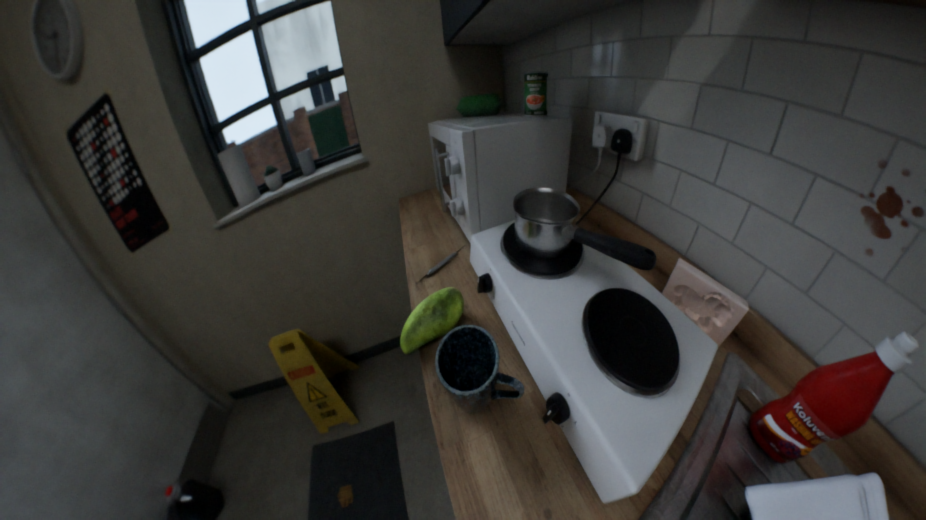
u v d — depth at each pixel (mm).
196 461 475
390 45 637
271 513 518
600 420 167
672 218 348
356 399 1064
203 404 662
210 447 598
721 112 201
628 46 327
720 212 243
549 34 530
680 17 206
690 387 155
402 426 955
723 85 183
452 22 548
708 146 240
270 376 1012
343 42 561
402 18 605
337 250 906
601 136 427
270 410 933
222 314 711
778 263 150
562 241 338
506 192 507
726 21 141
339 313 1056
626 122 373
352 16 532
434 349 343
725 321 211
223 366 809
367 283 1055
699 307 260
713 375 198
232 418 825
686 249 326
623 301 262
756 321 185
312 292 931
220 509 417
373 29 584
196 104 425
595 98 466
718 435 141
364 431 920
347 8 511
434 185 980
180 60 316
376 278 1066
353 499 659
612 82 401
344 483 708
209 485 443
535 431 228
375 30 589
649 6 248
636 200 434
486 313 392
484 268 412
